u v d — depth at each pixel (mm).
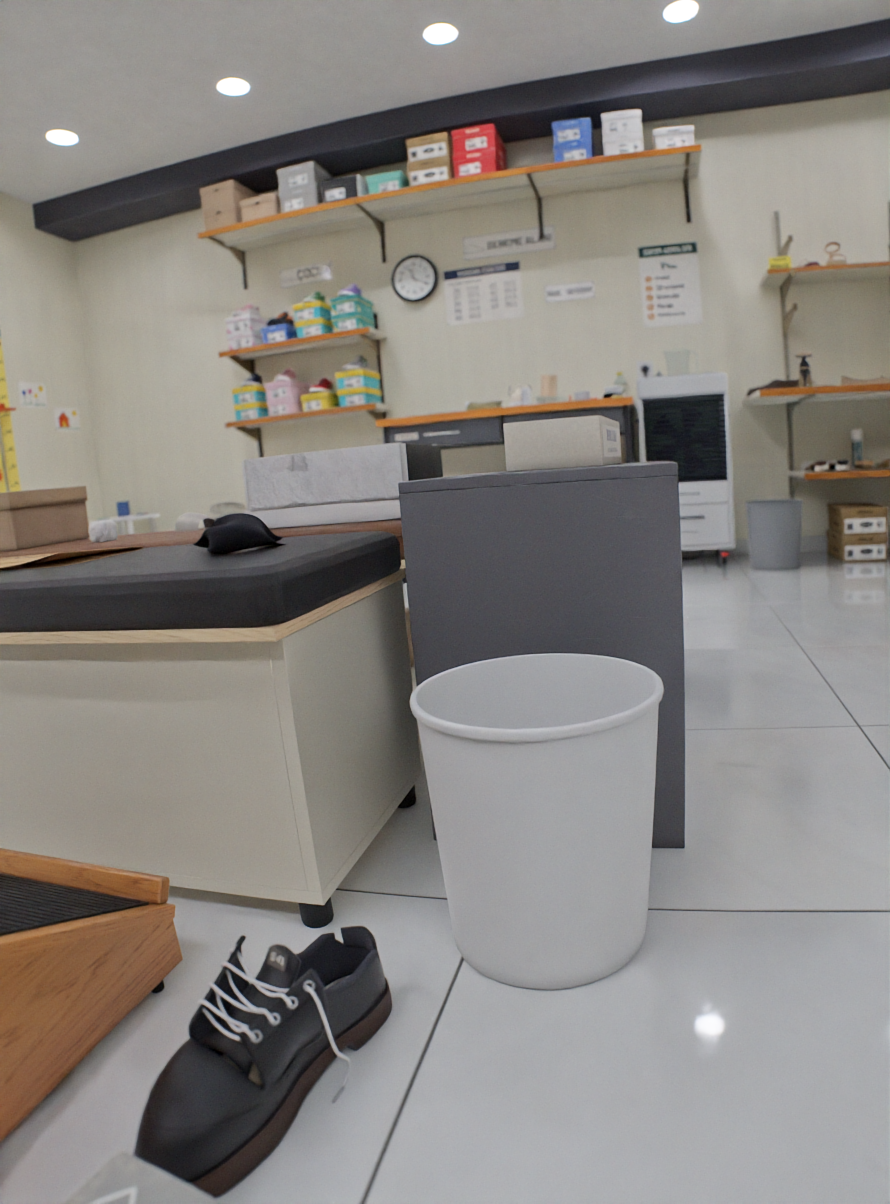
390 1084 591
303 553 845
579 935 684
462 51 2878
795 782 1106
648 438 3540
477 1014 674
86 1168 519
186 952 794
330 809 851
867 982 652
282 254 3939
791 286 3364
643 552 890
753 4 2642
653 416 3514
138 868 879
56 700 858
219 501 4325
